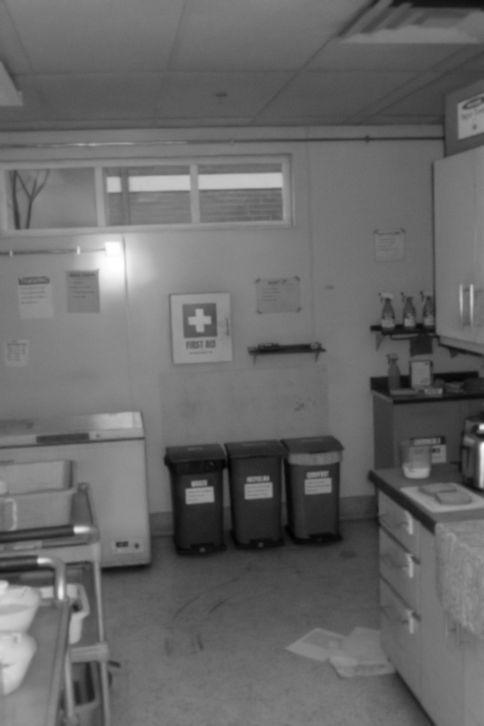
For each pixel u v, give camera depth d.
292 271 5.537
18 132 5.187
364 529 5.552
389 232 5.602
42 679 1.853
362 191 5.546
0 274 5.266
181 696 3.487
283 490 5.691
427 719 3.233
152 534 5.585
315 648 3.875
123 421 5.077
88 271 5.343
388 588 3.410
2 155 5.188
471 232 3.066
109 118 4.890
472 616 2.490
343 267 5.585
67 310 5.351
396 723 3.215
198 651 3.893
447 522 2.774
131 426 4.910
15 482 3.342
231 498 5.363
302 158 5.464
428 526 2.835
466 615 2.522
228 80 3.994
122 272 5.376
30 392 5.375
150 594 4.594
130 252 5.370
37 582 3.352
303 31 3.169
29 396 5.377
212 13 2.892
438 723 2.911
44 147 5.220
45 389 5.387
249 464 5.195
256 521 5.254
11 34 3.023
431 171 5.600
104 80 3.875
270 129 5.413
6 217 5.321
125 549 4.928
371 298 5.636
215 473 5.174
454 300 3.258
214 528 5.222
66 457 4.820
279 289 5.535
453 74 3.999
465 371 5.782
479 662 2.536
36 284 5.304
